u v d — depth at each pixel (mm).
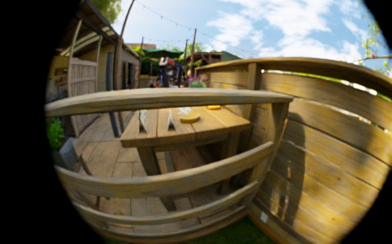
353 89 212
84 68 905
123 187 162
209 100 220
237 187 949
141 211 464
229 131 562
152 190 214
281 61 479
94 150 801
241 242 386
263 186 676
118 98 128
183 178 257
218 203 408
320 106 371
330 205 207
